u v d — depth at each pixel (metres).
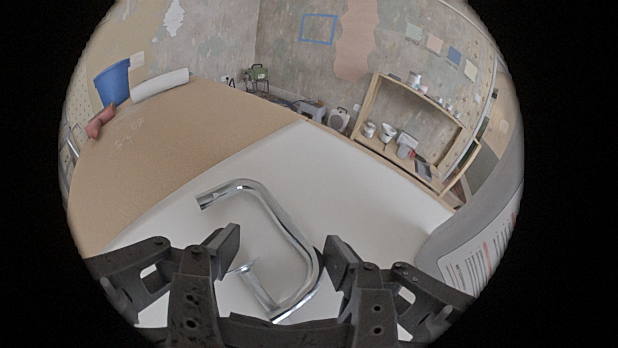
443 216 0.115
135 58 0.687
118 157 0.114
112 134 0.146
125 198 0.081
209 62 1.635
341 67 1.478
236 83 2.255
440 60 0.666
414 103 1.125
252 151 0.167
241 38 1.763
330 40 1.356
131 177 0.102
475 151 0.484
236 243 0.079
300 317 0.053
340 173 0.159
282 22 1.535
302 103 1.713
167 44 0.960
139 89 0.247
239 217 0.107
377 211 0.124
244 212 0.111
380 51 1.089
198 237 0.086
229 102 0.268
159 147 0.148
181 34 1.022
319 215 0.118
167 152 0.144
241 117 0.225
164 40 0.887
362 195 0.138
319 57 1.571
